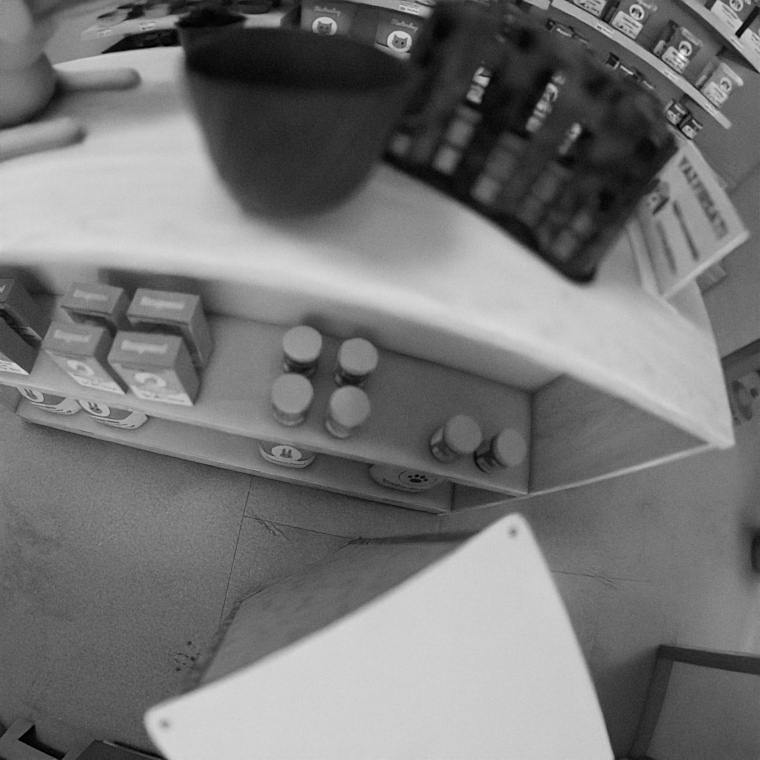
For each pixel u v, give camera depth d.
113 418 0.992
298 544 1.204
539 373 0.714
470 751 0.310
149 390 0.680
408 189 0.301
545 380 0.731
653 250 0.317
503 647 0.338
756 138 0.496
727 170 0.761
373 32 0.934
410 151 0.283
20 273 0.686
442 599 0.346
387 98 0.154
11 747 0.802
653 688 1.129
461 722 0.318
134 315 0.583
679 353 0.298
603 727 0.318
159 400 0.729
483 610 0.346
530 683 0.330
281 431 0.738
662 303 0.312
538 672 0.333
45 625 1.070
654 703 1.081
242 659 0.421
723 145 0.666
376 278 0.272
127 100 0.322
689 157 0.220
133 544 1.162
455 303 0.273
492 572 0.355
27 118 0.290
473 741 0.313
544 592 0.354
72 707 1.012
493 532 0.364
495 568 0.356
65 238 0.264
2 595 1.073
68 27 0.851
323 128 0.169
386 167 0.307
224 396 0.745
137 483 1.205
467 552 0.358
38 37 0.180
